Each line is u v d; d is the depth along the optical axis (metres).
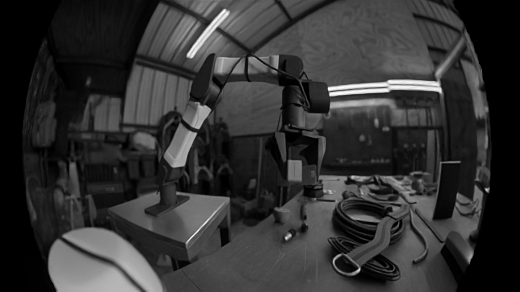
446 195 0.144
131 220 0.278
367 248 0.185
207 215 0.400
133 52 0.898
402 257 0.146
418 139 1.239
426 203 0.279
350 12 1.720
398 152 1.478
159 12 1.478
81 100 0.632
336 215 0.399
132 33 0.756
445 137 0.810
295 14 2.359
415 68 1.140
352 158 1.918
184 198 0.502
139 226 0.266
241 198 3.013
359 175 1.870
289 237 0.324
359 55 1.770
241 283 0.196
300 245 0.302
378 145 1.666
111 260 0.053
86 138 0.701
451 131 0.668
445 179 0.154
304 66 2.379
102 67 0.943
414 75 1.179
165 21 1.696
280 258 0.263
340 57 1.977
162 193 0.407
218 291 0.173
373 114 1.701
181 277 0.186
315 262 0.235
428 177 0.405
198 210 0.430
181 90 2.983
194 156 2.470
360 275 0.164
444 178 0.158
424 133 1.157
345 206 0.448
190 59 2.786
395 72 1.412
